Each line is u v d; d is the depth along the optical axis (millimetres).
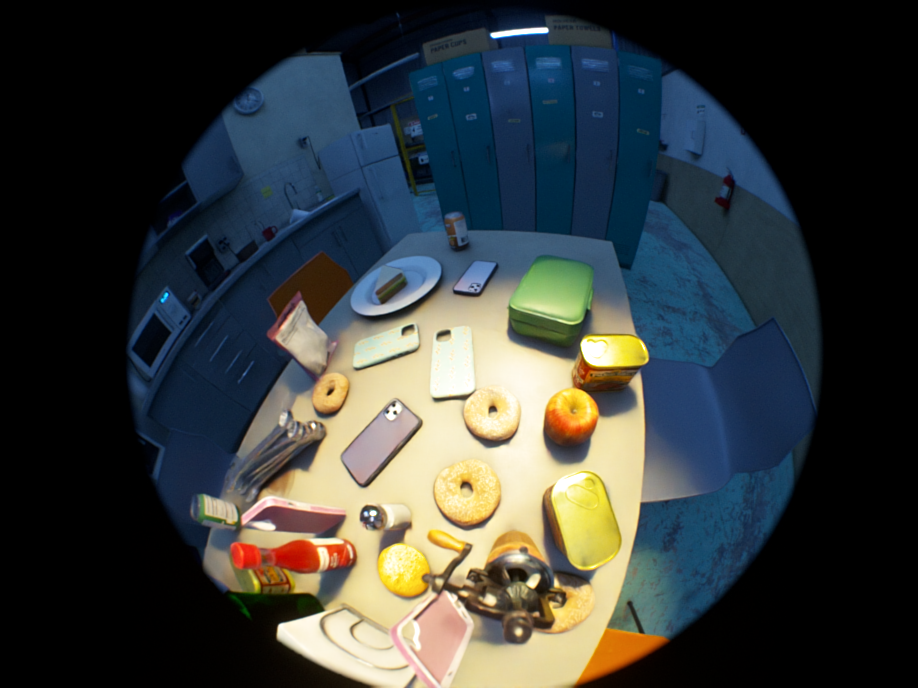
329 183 1716
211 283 854
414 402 368
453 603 172
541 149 1195
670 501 657
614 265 534
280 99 700
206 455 455
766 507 349
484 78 837
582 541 154
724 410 435
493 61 705
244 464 244
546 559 199
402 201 2073
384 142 1529
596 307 443
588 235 1603
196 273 756
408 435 320
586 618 124
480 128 1186
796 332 537
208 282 856
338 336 510
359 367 424
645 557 539
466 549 139
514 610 64
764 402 282
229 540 189
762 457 233
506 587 87
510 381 367
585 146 1057
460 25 1907
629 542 186
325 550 172
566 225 1616
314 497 274
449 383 367
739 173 831
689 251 1850
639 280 1585
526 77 766
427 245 745
